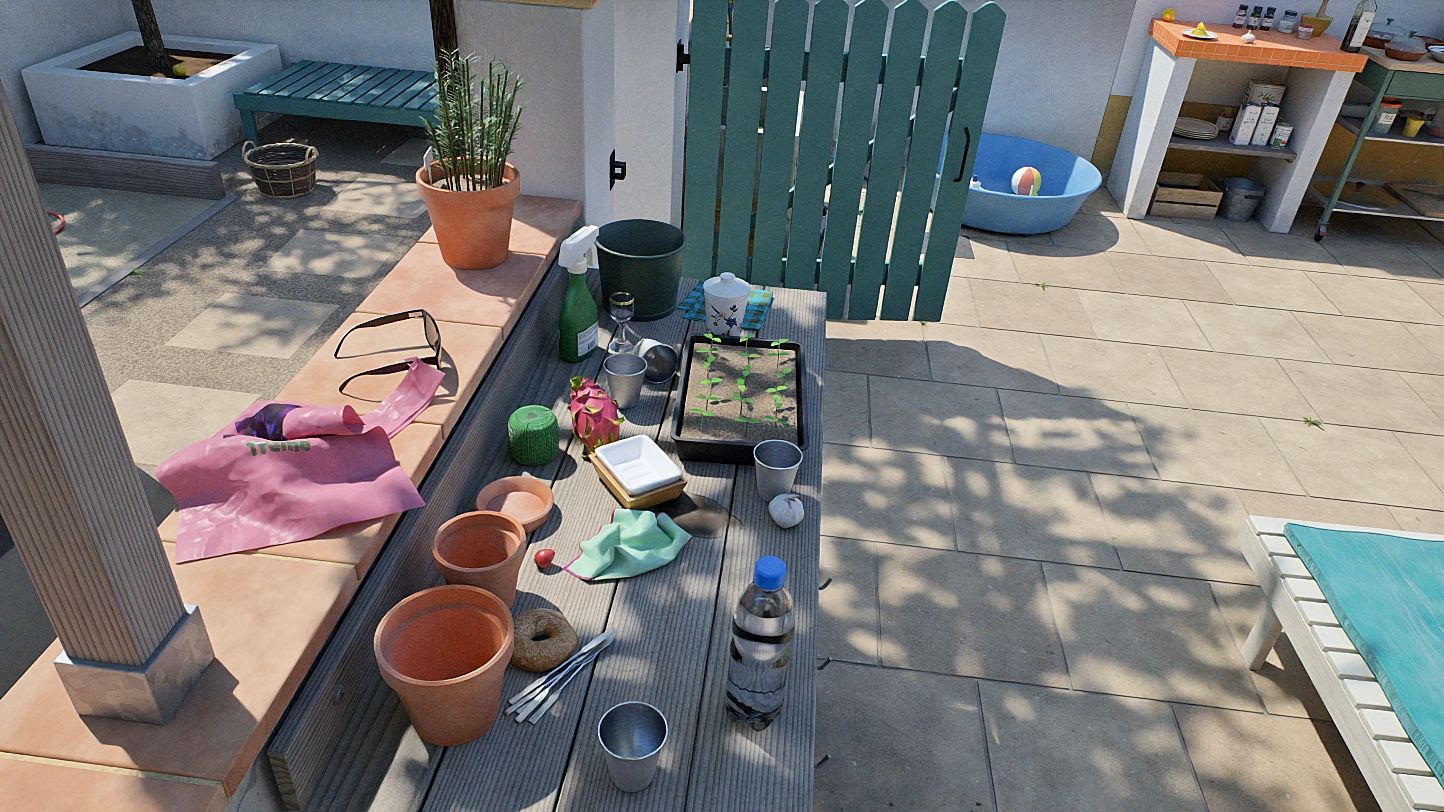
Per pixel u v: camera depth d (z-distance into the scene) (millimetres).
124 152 4707
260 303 3545
